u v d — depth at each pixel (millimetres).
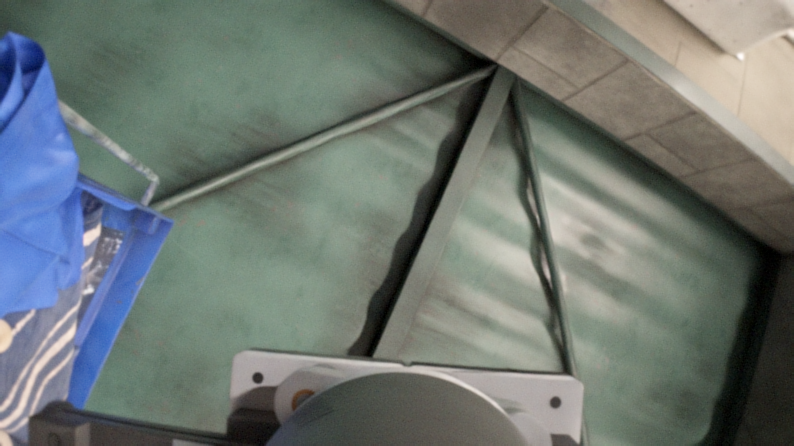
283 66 952
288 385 85
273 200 914
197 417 834
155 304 832
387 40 1009
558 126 1095
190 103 887
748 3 731
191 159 883
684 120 898
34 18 825
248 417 95
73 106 831
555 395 100
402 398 60
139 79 867
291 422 65
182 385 828
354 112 978
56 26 837
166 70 891
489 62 1060
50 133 215
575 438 99
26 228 260
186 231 864
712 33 840
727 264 1206
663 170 1145
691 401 1123
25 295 280
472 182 1024
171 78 891
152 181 490
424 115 1010
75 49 839
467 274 1004
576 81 952
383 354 891
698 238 1183
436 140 1021
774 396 1032
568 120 1116
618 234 1111
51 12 841
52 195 229
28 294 283
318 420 56
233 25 933
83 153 835
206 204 880
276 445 54
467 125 1034
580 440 997
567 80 963
